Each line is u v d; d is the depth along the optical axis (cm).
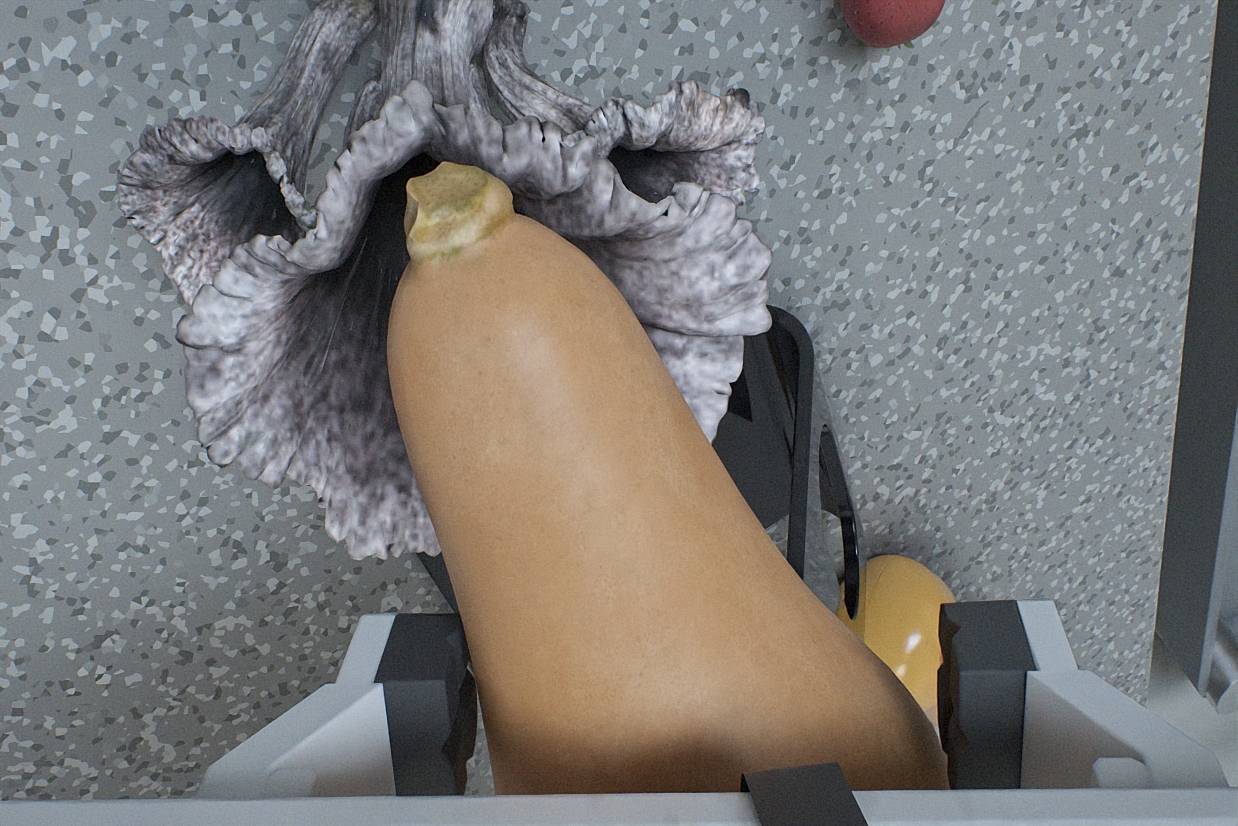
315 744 17.2
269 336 21.2
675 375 21.9
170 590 33.0
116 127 26.1
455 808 14.6
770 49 30.7
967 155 34.8
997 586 46.6
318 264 19.1
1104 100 35.5
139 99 25.9
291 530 33.4
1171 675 70.1
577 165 18.6
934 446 41.0
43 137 25.6
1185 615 62.0
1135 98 35.9
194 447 30.9
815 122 32.3
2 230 26.4
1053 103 34.9
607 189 18.8
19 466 29.5
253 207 24.7
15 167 25.8
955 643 18.0
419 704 18.2
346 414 23.0
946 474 42.0
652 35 29.3
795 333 33.5
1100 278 39.5
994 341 39.3
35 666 32.8
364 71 27.3
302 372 22.3
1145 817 13.7
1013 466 43.0
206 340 20.6
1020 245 37.4
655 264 20.9
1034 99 34.5
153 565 32.4
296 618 35.1
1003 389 40.7
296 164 24.1
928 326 37.9
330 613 35.5
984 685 17.5
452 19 25.3
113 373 29.1
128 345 28.8
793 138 32.3
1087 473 44.8
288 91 24.6
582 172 18.7
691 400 21.9
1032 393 41.3
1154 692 69.8
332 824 14.4
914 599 40.5
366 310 23.4
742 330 21.7
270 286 20.3
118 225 27.2
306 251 18.9
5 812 15.0
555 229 19.7
